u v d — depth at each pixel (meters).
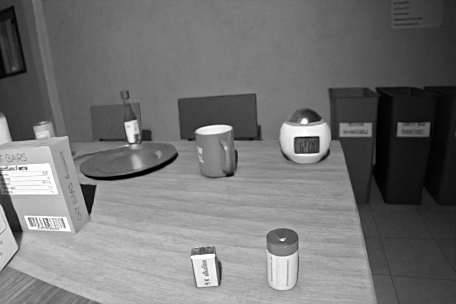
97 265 0.329
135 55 2.541
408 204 1.647
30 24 2.693
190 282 0.293
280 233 0.267
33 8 2.618
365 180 1.697
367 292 0.245
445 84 1.769
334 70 2.021
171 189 0.542
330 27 1.931
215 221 0.414
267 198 0.467
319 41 1.991
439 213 1.498
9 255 0.338
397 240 1.339
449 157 1.470
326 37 1.964
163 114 2.637
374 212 1.635
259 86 2.256
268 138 2.369
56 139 0.396
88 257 0.346
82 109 2.973
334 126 1.672
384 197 1.728
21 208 0.403
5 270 0.317
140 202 0.498
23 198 0.396
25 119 3.401
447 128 1.453
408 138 1.522
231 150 0.574
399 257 1.216
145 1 2.337
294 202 0.443
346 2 1.836
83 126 3.046
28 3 2.616
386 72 1.893
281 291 0.266
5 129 0.922
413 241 1.306
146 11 2.365
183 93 2.500
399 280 1.080
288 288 0.266
